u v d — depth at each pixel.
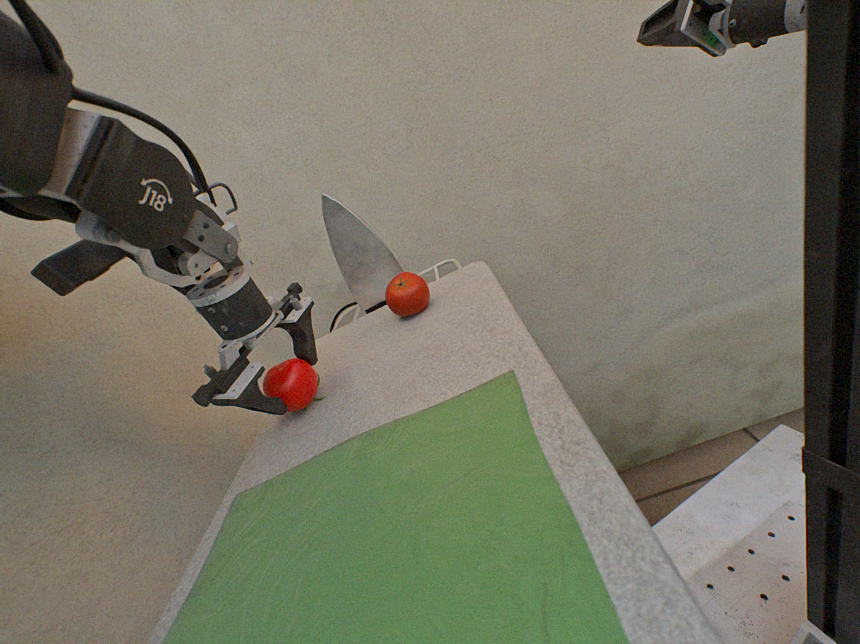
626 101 0.645
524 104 0.638
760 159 0.703
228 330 0.341
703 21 0.358
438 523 0.231
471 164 0.678
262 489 0.349
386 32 0.581
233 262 0.355
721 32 0.352
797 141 0.692
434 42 0.590
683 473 1.017
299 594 0.237
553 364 0.903
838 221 0.156
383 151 0.660
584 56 0.611
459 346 0.395
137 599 0.370
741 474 0.536
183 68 0.589
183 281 0.290
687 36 0.363
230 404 0.336
